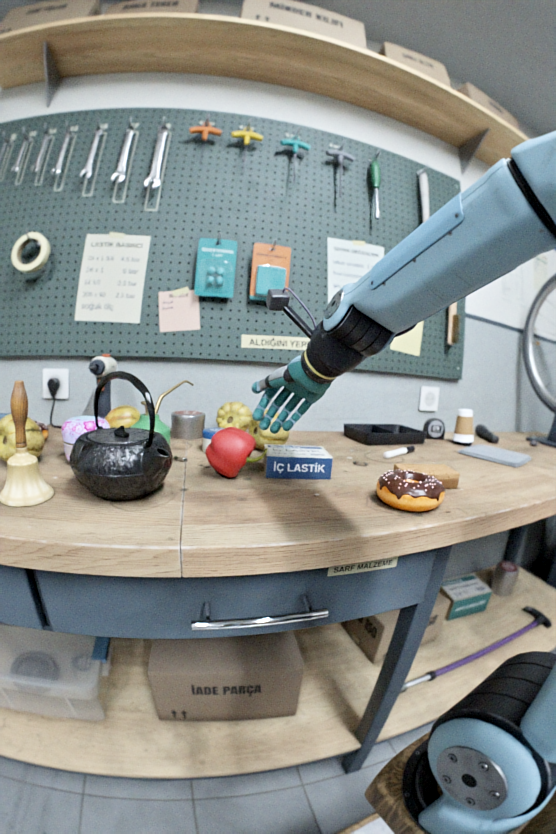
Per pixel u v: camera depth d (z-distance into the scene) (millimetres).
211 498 458
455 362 1105
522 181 152
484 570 1319
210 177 822
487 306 1139
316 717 652
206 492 479
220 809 464
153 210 803
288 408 574
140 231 806
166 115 749
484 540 1336
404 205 970
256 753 537
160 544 322
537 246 176
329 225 925
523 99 905
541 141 126
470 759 128
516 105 969
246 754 532
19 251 686
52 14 389
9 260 720
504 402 1230
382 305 315
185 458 618
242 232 872
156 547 316
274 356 950
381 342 378
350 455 750
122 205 779
